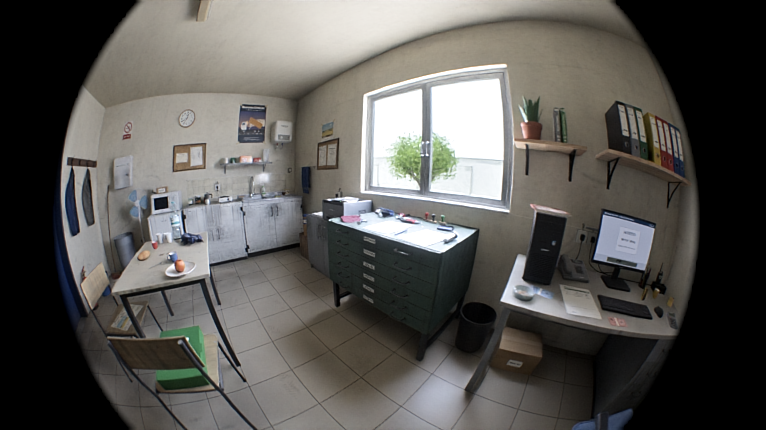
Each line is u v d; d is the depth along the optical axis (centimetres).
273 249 300.8
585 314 45.9
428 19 113.5
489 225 140.7
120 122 88.2
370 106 215.1
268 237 287.0
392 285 122.2
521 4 57.2
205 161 233.0
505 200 134.4
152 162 161.9
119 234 122.6
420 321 110.0
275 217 290.7
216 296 148.8
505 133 124.9
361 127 221.3
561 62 69.9
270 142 311.2
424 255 103.4
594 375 48.3
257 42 128.7
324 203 216.1
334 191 272.9
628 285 47.6
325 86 262.5
